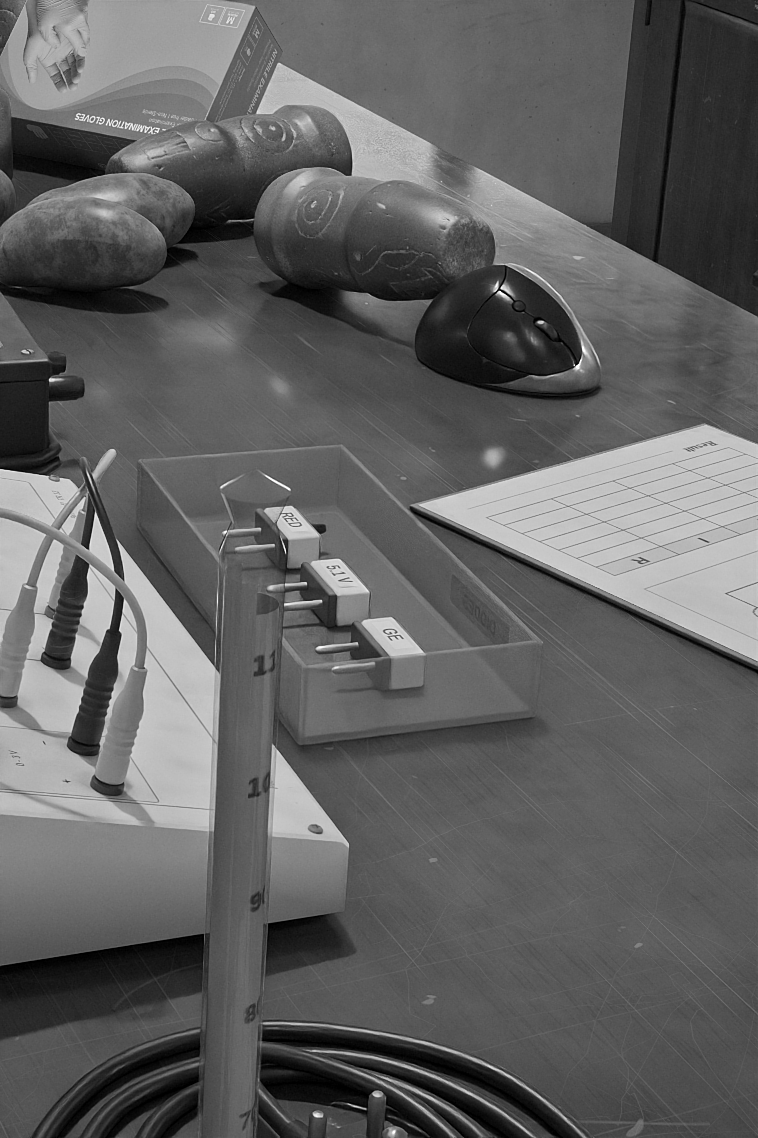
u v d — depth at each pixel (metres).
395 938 0.796
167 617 0.935
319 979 0.771
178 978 0.766
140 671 0.756
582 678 0.989
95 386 1.284
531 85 4.583
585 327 1.437
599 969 0.786
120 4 1.692
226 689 0.219
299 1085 0.717
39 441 1.124
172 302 1.431
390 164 1.781
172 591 1.044
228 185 1.552
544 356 1.305
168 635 0.917
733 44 3.520
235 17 1.656
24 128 1.694
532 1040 0.746
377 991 0.766
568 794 0.896
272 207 1.443
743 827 0.881
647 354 1.396
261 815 0.224
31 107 1.681
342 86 4.415
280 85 2.012
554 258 1.573
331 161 1.594
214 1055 0.234
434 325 1.338
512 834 0.865
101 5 1.697
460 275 1.363
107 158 1.689
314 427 1.247
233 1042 0.233
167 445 1.209
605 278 1.537
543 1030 0.752
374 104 4.457
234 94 1.657
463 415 1.278
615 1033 0.753
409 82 4.470
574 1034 0.751
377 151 1.816
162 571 1.063
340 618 1.008
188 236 1.567
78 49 1.688
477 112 4.555
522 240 1.609
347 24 4.372
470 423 1.267
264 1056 0.711
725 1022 0.762
